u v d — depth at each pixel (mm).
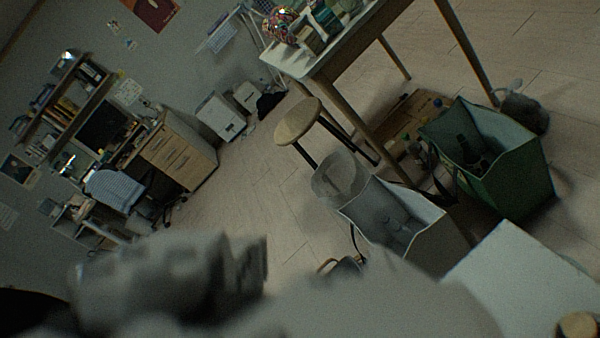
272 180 2374
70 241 3883
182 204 3496
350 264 1262
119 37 3158
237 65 3589
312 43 1031
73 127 3377
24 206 3555
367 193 1195
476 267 287
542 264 248
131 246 59
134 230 3577
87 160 3543
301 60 1143
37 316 481
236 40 3478
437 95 1616
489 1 1827
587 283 216
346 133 1956
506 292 256
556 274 236
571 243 848
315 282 53
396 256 95
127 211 3120
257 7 3395
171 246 64
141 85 3403
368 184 1187
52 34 2971
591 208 858
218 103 3318
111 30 3111
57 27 2960
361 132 1213
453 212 1195
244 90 3581
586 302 210
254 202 2361
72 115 3222
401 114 1731
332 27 1035
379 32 1077
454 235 929
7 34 2736
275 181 2333
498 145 1153
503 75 1414
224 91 3668
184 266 52
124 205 3114
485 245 293
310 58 1087
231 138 3531
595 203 857
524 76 1323
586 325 133
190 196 3467
